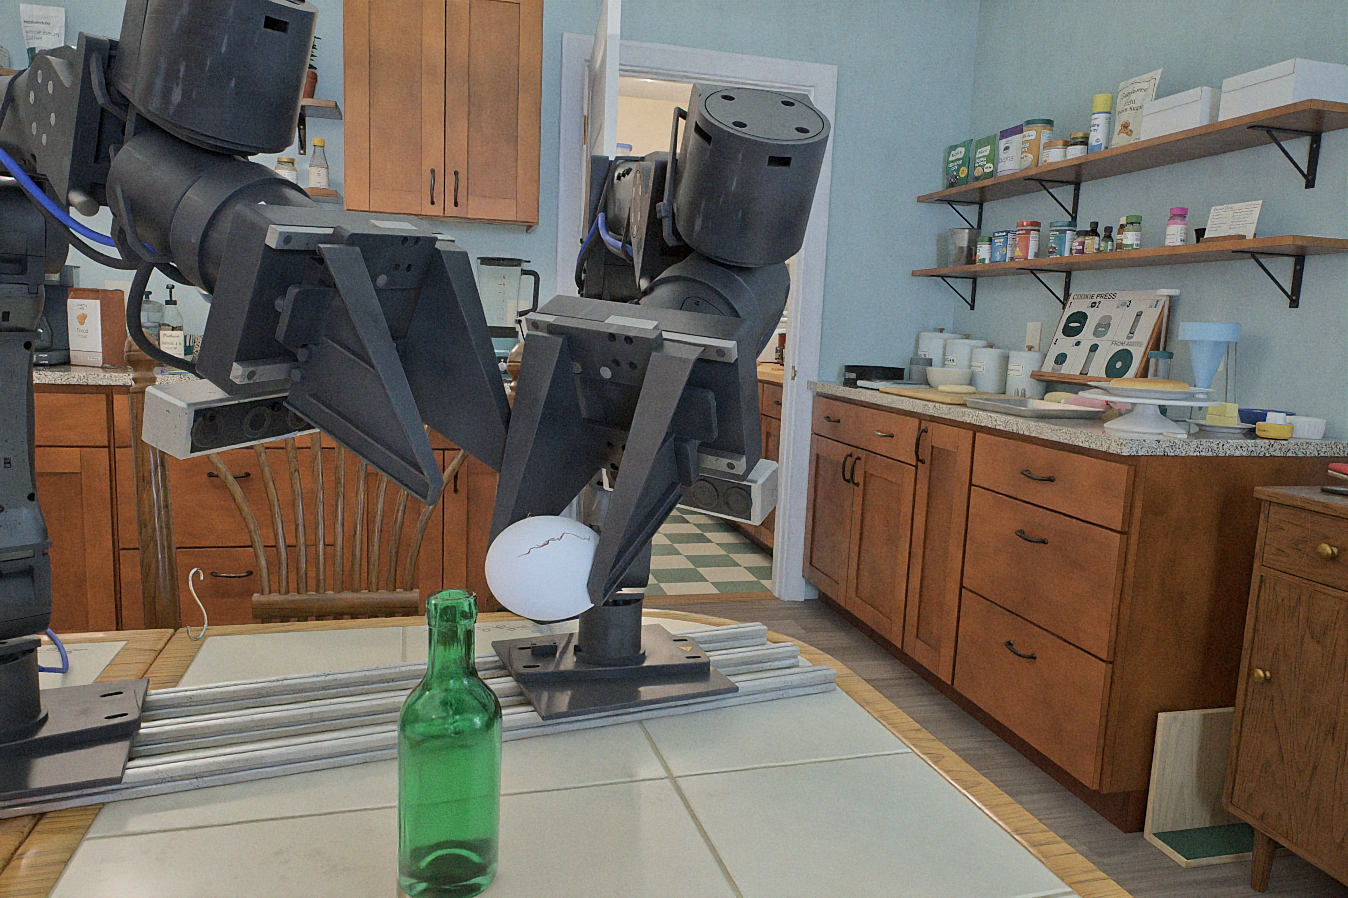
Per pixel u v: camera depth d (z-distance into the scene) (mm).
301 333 351
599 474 803
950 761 766
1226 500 2021
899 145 3614
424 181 2893
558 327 381
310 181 3002
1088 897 587
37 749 664
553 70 3253
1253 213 2238
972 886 593
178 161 382
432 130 2877
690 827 648
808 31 3459
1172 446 1966
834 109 3505
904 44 3560
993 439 2432
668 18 3325
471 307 394
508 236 3297
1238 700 1890
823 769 743
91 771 638
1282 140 2286
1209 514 2015
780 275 459
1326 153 2182
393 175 2875
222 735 738
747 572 4168
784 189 395
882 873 603
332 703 782
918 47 3575
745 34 3402
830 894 578
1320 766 1719
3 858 580
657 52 3317
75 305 2699
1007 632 2365
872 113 3568
